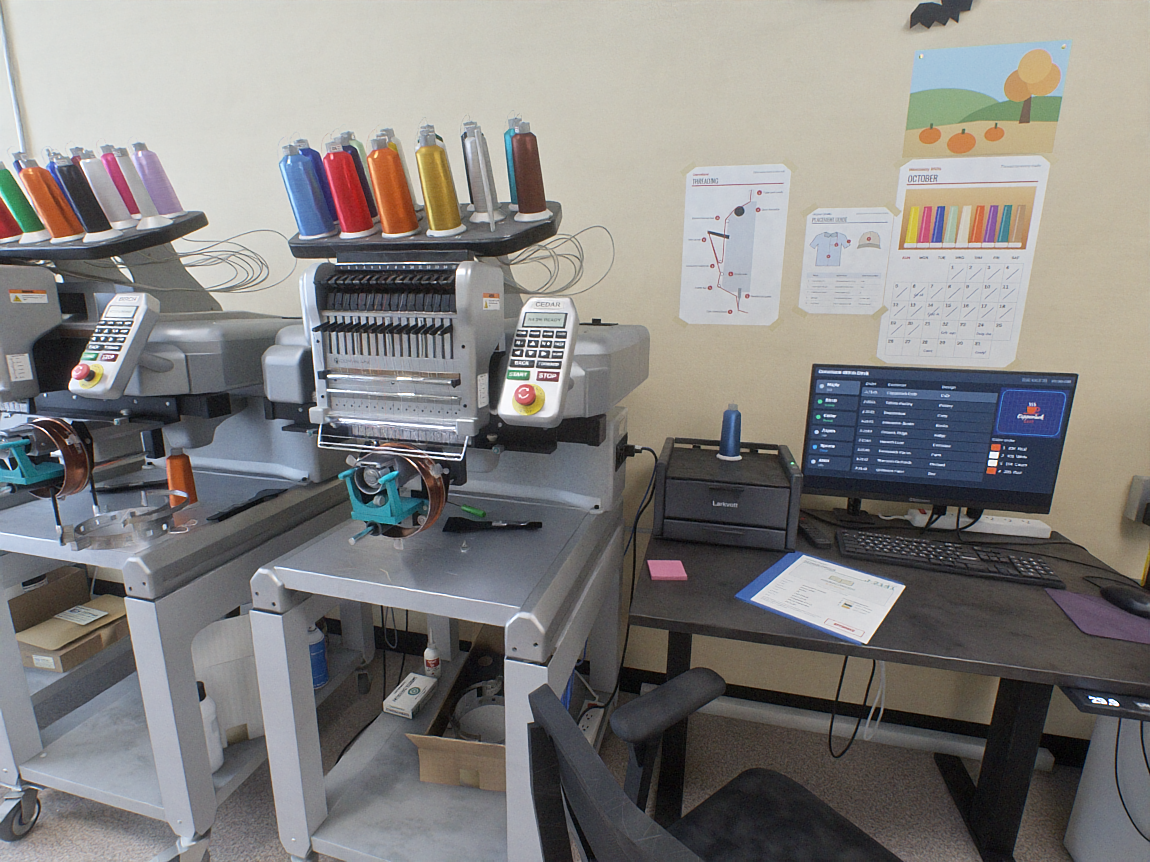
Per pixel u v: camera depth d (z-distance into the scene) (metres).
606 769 0.492
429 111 1.690
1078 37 1.295
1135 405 1.423
